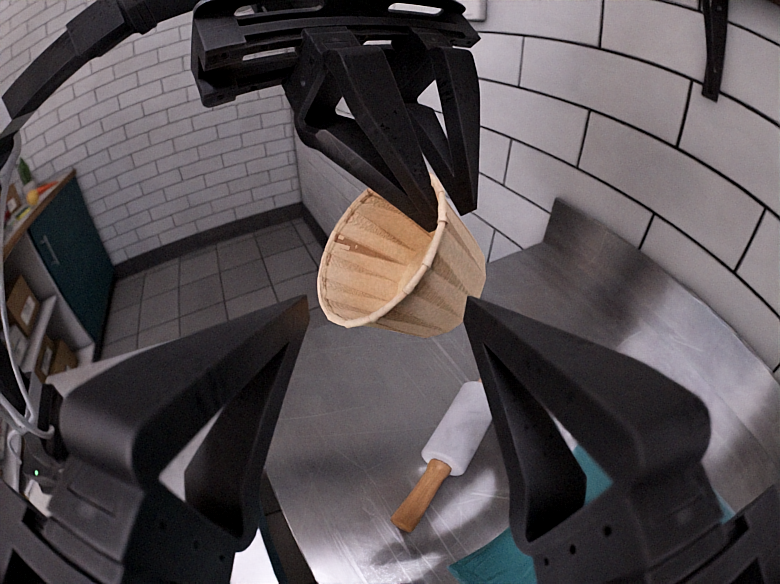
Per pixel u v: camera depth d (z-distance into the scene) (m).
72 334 1.127
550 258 0.509
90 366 0.422
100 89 1.096
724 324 0.261
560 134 0.447
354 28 0.106
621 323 0.392
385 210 0.160
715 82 0.178
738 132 0.184
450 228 0.114
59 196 1.064
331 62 0.091
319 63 0.096
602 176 0.407
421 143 0.148
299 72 0.107
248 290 1.773
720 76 0.167
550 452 0.063
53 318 1.015
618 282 0.423
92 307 1.311
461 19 0.141
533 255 0.514
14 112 0.070
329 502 0.235
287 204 2.302
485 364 0.086
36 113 0.861
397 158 0.109
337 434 0.287
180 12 0.114
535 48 0.406
